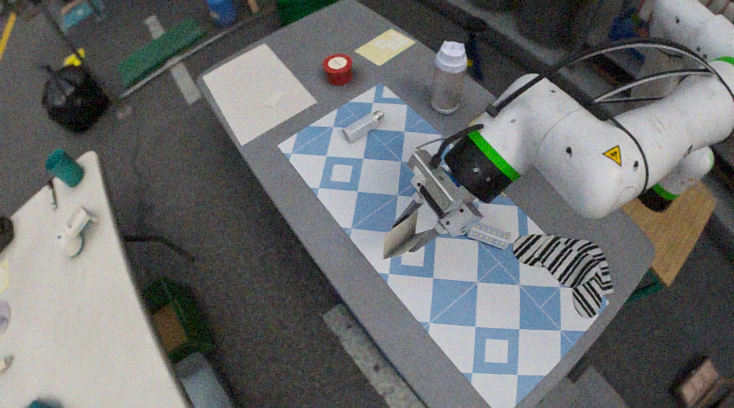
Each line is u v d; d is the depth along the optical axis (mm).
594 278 603
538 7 1610
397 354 583
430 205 514
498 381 542
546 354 553
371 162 771
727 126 335
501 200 704
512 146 436
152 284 1206
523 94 425
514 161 444
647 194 841
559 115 381
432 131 799
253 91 909
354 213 716
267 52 987
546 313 588
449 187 437
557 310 588
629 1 1556
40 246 739
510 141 435
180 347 1087
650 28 530
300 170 776
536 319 585
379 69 913
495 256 650
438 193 440
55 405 541
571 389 894
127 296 663
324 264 672
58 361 591
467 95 849
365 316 620
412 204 559
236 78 943
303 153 797
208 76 963
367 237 690
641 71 673
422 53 934
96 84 1889
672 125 332
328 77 883
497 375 547
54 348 606
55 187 831
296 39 1009
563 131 371
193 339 1122
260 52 990
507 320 591
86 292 671
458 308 610
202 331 1260
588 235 652
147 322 640
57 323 636
